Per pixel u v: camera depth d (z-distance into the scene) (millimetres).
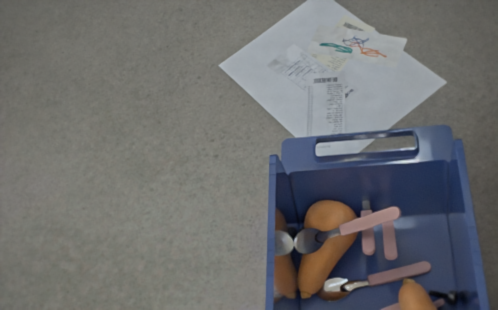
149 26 1179
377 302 826
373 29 1069
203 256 911
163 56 1132
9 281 952
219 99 1056
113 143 1051
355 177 850
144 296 897
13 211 1018
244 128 1015
